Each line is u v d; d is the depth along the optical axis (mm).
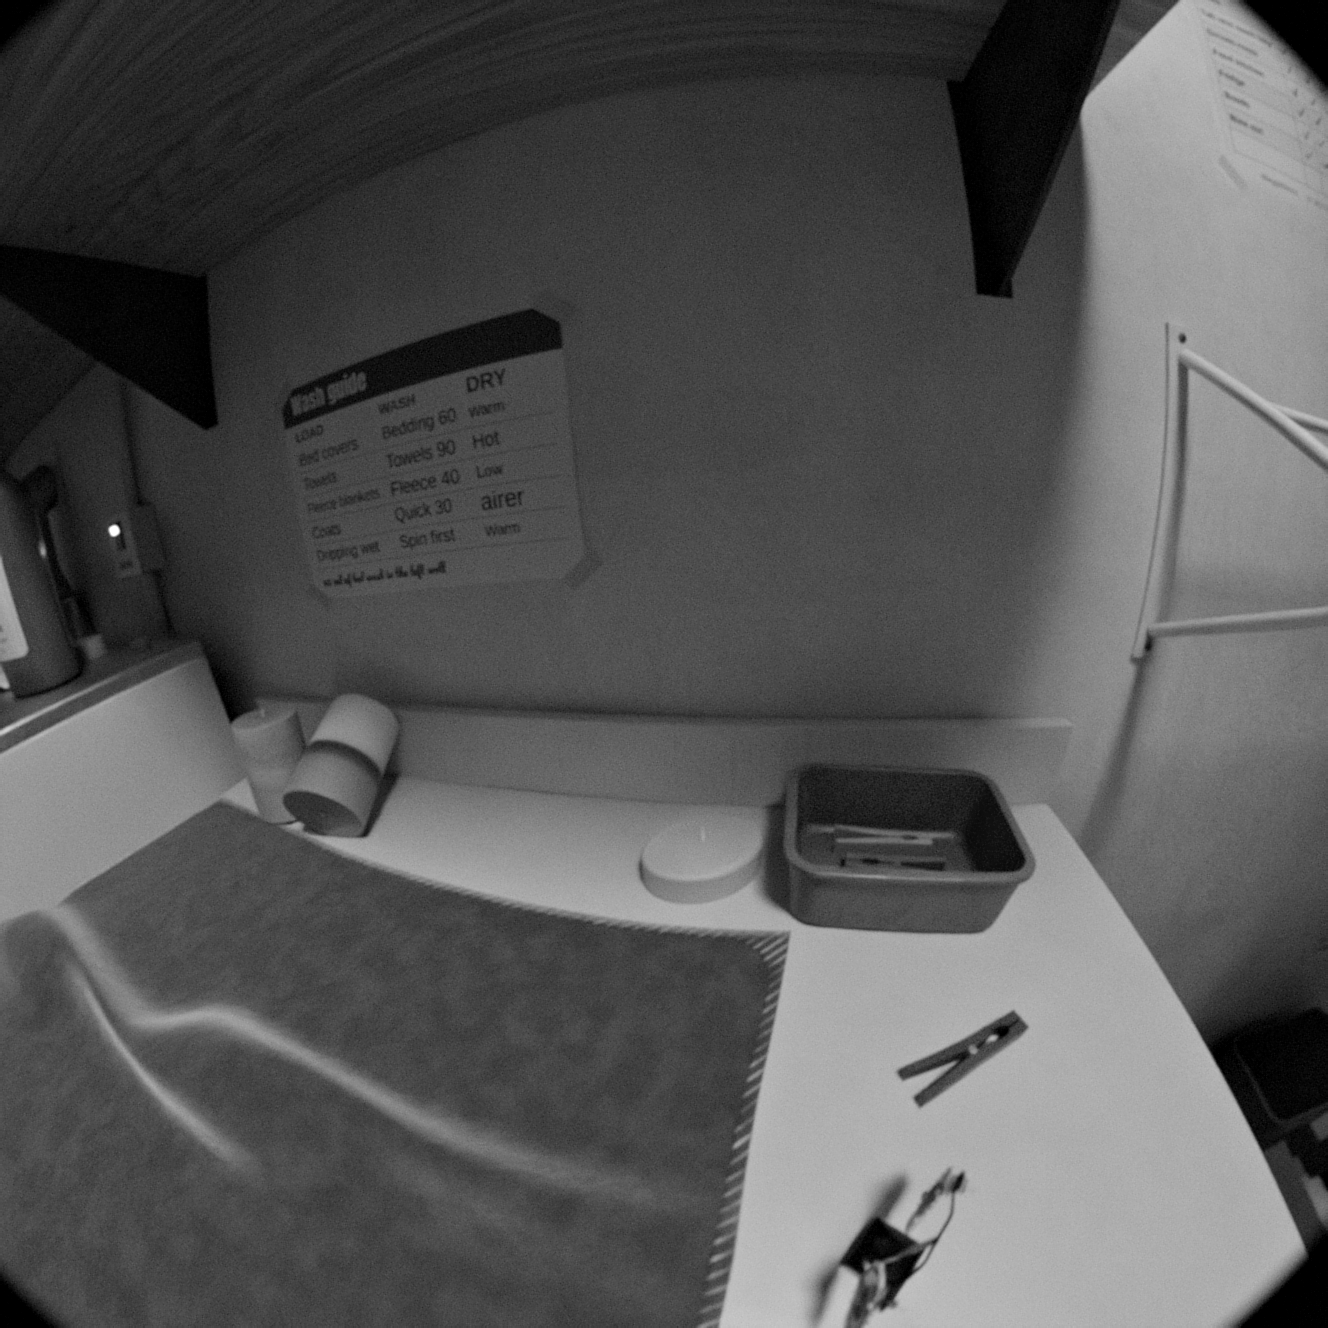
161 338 309
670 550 357
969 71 164
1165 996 166
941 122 197
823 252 257
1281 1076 358
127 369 284
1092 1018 174
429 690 451
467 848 374
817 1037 210
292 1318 73
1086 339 233
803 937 274
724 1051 207
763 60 192
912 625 340
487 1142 154
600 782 426
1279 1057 382
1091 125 163
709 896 308
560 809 420
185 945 247
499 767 444
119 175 152
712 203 257
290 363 354
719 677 387
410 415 353
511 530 374
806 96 210
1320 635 237
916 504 308
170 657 406
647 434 329
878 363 279
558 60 189
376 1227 117
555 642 404
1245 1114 306
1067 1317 57
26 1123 94
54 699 286
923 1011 211
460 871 349
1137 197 176
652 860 320
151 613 523
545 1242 112
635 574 370
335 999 230
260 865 338
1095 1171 105
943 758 354
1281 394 189
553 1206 120
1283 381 184
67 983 174
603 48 182
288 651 477
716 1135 166
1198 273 182
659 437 328
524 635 408
